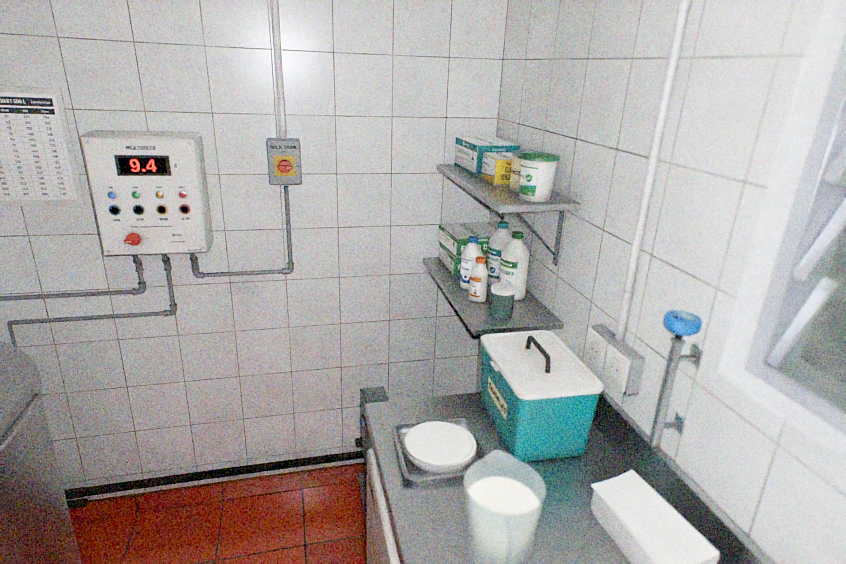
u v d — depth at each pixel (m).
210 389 2.187
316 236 2.059
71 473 2.183
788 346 0.991
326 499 2.414
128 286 1.970
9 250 1.842
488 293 1.827
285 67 1.827
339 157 1.973
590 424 1.313
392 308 2.242
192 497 2.350
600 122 1.395
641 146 1.241
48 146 1.752
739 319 1.020
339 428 2.395
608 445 1.394
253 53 1.792
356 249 2.114
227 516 2.311
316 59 1.840
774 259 0.986
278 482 2.424
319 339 2.217
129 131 1.768
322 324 2.196
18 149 1.738
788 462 0.921
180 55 1.748
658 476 1.220
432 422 1.395
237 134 1.868
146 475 2.261
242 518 2.303
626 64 1.281
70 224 1.854
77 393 2.071
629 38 1.267
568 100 1.544
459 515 1.160
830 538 0.861
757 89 0.939
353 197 2.037
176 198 1.774
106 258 1.919
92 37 1.681
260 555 2.137
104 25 1.677
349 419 2.390
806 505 0.895
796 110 0.885
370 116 1.946
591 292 1.478
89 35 1.678
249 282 2.065
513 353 1.410
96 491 2.185
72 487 2.205
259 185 1.945
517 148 1.823
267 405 2.272
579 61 1.479
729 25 0.991
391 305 2.236
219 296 2.058
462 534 1.114
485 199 1.540
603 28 1.365
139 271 1.933
